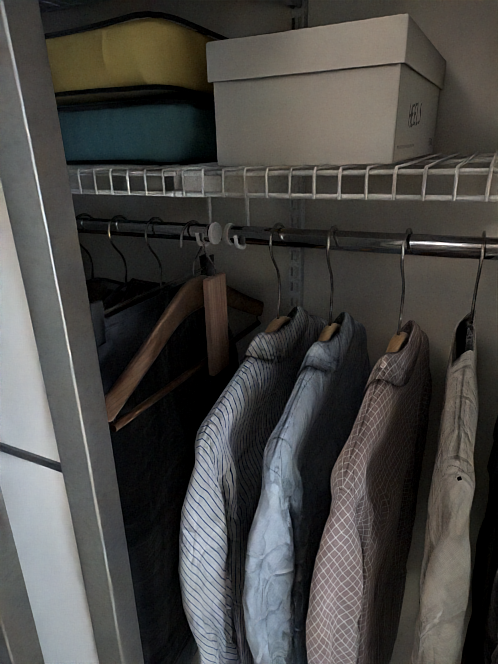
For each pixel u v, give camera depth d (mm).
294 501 518
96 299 922
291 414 508
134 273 1150
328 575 461
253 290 1017
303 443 560
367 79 459
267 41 483
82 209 1154
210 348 709
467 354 495
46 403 365
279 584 517
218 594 569
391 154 471
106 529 383
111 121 654
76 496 375
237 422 562
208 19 868
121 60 616
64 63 659
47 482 402
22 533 450
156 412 771
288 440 488
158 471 786
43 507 418
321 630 477
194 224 671
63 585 448
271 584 516
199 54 651
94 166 658
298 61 476
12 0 255
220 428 522
